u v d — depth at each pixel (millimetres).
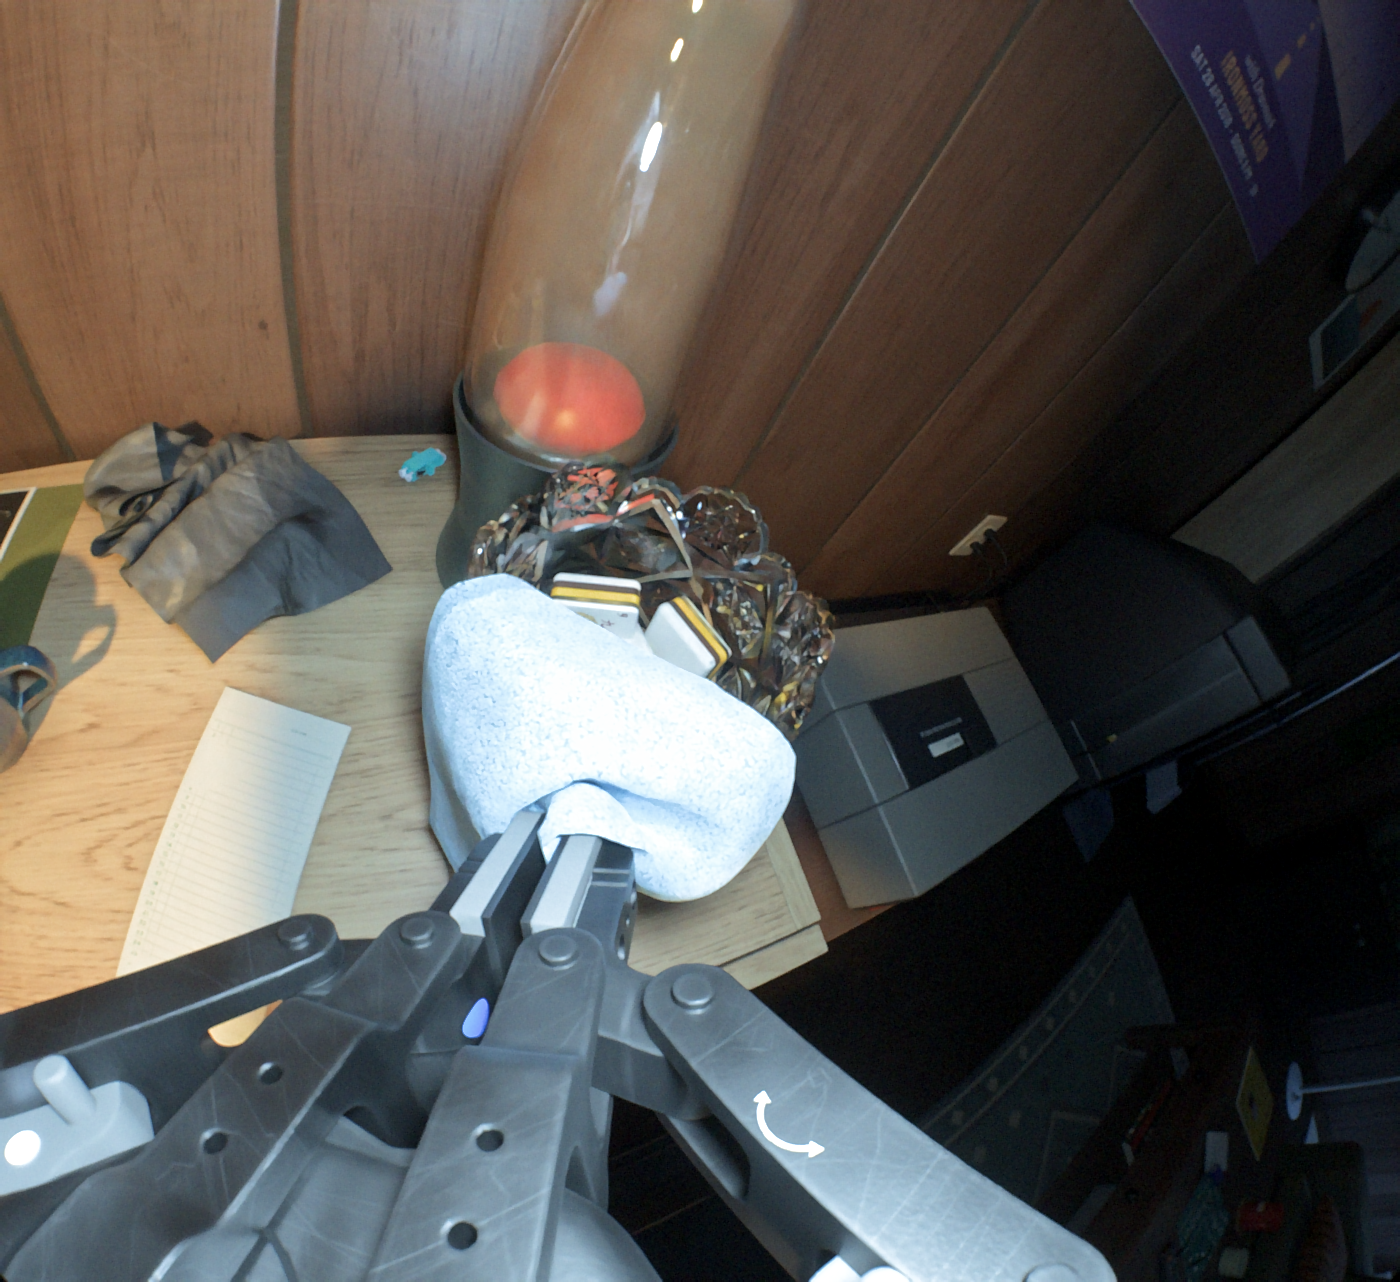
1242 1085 666
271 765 210
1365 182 262
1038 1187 795
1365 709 1399
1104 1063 1057
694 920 254
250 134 152
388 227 234
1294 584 1715
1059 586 913
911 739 598
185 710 203
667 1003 54
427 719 140
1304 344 610
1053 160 288
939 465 659
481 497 236
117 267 164
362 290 260
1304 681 1688
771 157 268
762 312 382
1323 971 1210
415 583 296
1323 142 227
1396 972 895
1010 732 682
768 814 117
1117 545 794
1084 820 1480
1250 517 1161
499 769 100
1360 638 1423
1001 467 712
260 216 192
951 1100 900
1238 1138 580
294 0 107
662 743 102
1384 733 1244
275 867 187
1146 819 1742
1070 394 592
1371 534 1335
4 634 161
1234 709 564
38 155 88
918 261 368
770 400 473
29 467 213
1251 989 1465
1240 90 201
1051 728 728
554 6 157
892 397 516
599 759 97
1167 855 1682
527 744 98
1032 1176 812
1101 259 391
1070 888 1387
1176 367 592
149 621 213
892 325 427
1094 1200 668
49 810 143
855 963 1041
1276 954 1440
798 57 209
